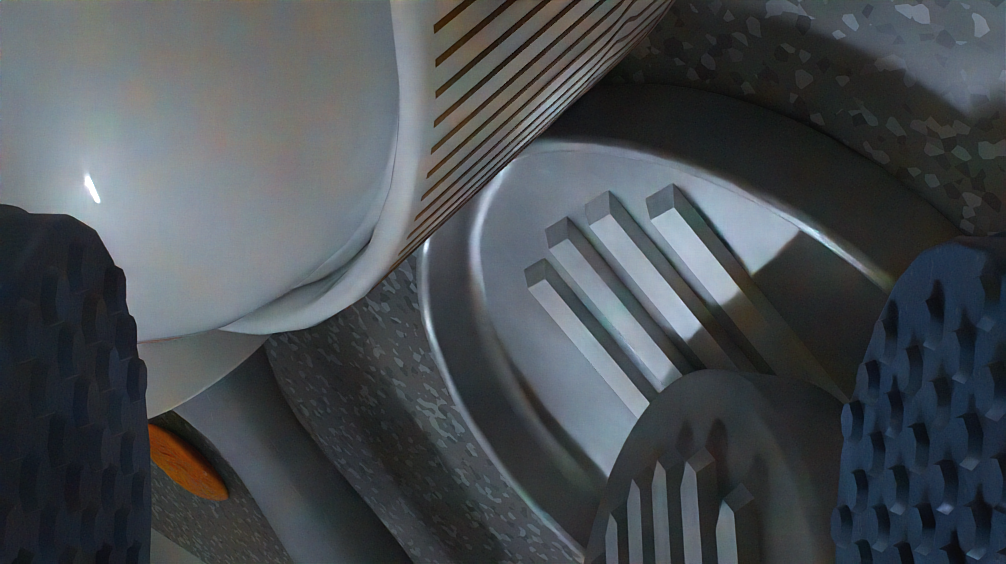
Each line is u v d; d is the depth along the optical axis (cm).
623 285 22.5
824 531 15.3
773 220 19.2
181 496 49.2
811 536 15.4
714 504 18.3
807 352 20.5
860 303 19.1
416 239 11.5
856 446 8.5
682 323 21.7
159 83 8.6
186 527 51.5
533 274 23.9
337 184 10.3
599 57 12.5
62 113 8.8
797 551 15.6
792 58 17.6
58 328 6.5
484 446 26.7
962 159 16.8
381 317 29.8
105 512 7.5
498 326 26.0
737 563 16.6
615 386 24.2
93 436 7.1
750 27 17.8
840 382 20.5
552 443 27.4
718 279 20.4
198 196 9.5
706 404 19.3
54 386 6.2
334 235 11.2
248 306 11.6
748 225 19.6
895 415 7.7
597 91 20.1
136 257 10.1
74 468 6.7
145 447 8.5
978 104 16.1
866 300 19.0
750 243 19.8
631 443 22.6
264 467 31.3
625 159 20.5
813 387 18.6
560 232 22.5
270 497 31.8
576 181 21.6
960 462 6.6
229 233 10.0
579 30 11.3
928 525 7.1
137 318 11.1
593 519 27.3
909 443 7.4
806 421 17.1
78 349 6.6
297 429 31.8
